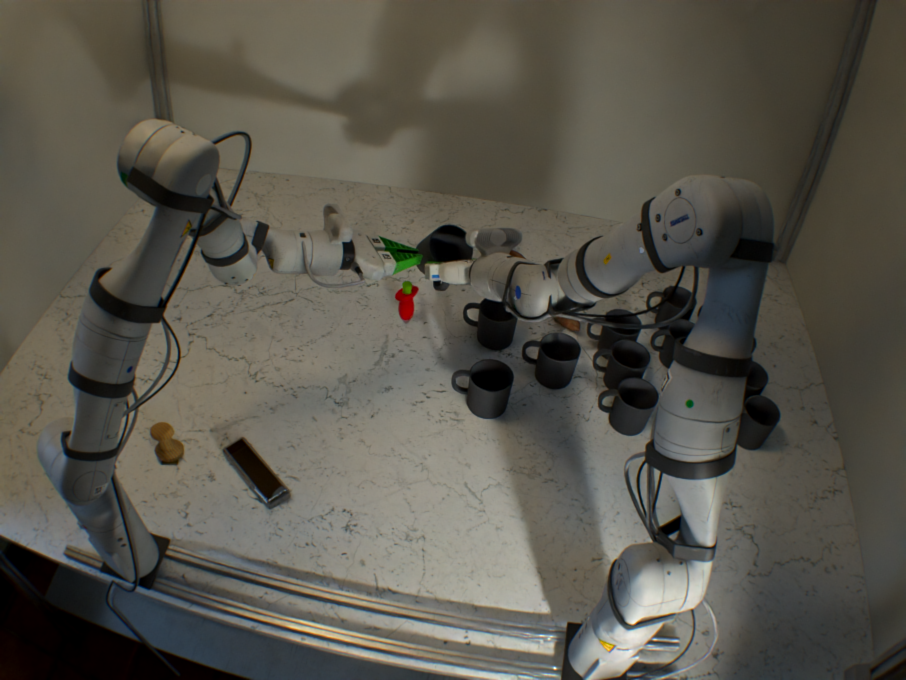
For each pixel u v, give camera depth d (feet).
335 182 6.171
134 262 2.202
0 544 5.122
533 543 3.616
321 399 4.270
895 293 3.716
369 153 5.953
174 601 3.145
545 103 5.339
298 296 4.970
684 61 4.825
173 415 4.062
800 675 2.970
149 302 2.320
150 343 4.504
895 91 3.727
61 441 2.433
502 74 5.220
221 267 3.087
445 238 4.065
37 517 3.365
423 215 5.848
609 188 5.797
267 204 5.848
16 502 3.410
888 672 2.677
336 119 5.749
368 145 5.895
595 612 2.688
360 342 4.667
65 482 2.390
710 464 2.098
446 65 5.240
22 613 5.240
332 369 4.465
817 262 5.075
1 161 3.737
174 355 4.440
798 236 5.545
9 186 3.898
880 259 3.966
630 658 2.737
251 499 3.680
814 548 3.599
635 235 2.177
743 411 4.053
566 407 4.364
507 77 5.231
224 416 4.099
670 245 2.009
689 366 2.101
